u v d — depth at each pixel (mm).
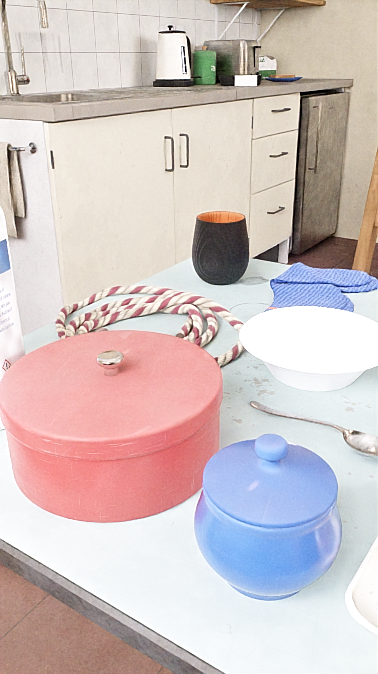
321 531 323
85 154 1752
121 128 1856
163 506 414
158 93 2192
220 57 2812
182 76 2556
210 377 445
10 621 1188
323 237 3477
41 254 1818
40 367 462
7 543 396
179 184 2186
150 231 2105
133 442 380
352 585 338
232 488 329
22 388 433
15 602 1230
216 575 366
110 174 1863
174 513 417
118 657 1114
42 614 1202
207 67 2732
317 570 325
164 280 856
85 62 2412
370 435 485
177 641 325
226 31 3194
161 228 2156
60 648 1132
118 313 720
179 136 2118
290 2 3033
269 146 2707
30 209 1771
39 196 1729
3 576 1292
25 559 385
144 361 467
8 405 413
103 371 453
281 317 645
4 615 1201
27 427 389
